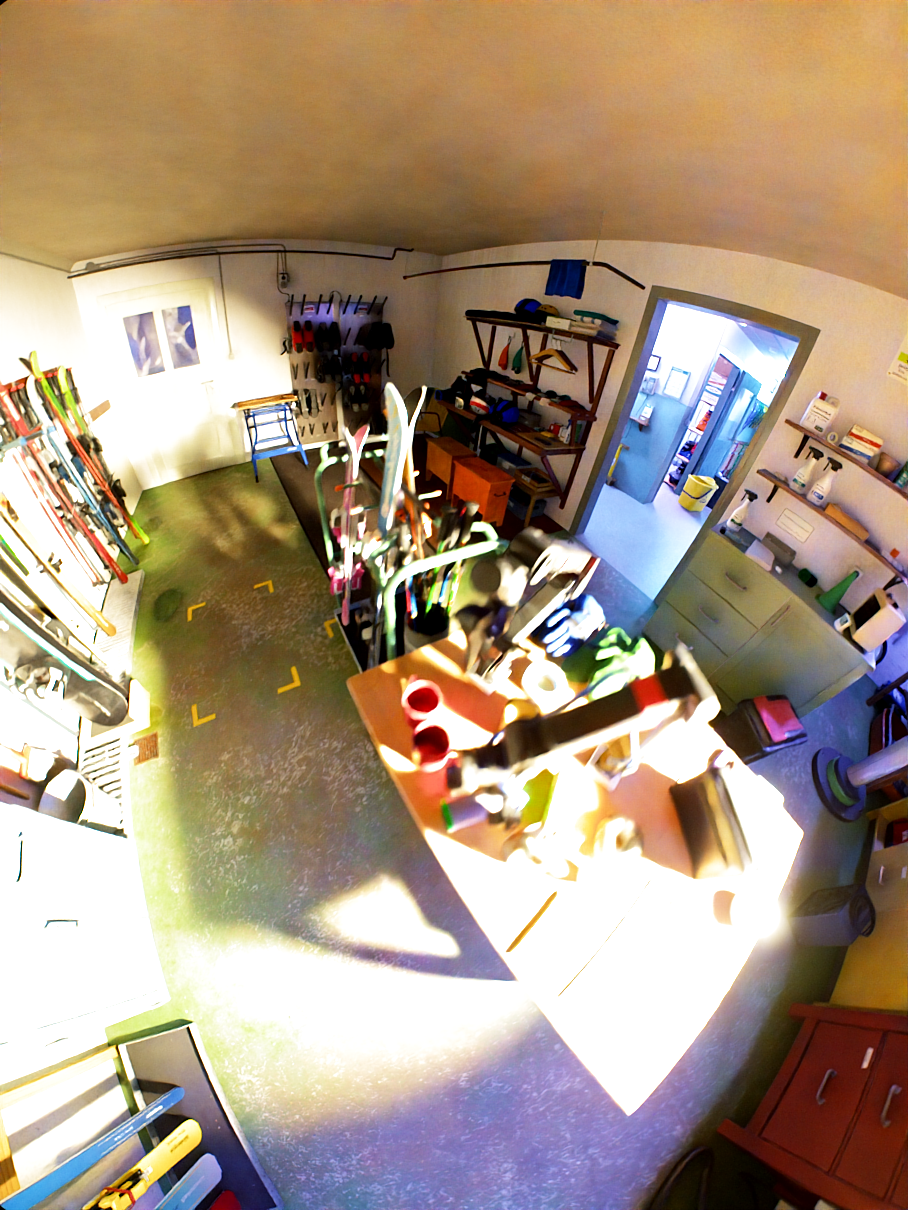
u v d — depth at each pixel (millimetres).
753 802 622
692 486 3721
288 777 1207
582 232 1448
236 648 1601
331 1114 377
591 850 554
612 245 1460
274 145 606
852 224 362
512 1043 615
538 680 843
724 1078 416
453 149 741
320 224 1660
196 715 1296
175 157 491
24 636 654
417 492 3036
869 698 1882
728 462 4505
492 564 504
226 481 2903
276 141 583
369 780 1264
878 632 884
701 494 3697
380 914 907
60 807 693
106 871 591
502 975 792
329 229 1799
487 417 2512
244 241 1749
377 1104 428
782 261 817
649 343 1681
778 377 3675
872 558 1019
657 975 369
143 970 476
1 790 478
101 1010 273
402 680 793
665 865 528
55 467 1114
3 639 598
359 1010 655
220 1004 555
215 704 1359
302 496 2780
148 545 2082
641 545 2949
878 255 398
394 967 780
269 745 1285
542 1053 587
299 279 2264
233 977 635
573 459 2561
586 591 2324
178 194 769
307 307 2472
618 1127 360
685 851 548
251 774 1179
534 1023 667
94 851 589
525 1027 657
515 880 508
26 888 308
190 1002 525
